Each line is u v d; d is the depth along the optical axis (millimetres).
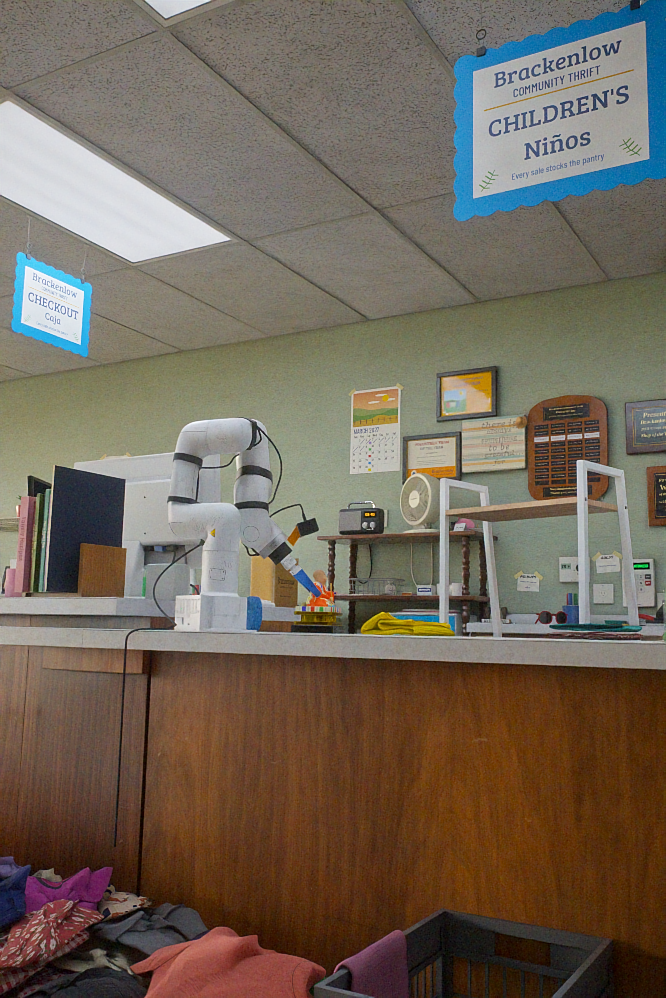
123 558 2334
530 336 4321
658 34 1802
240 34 2499
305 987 1569
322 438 4816
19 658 2342
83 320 3858
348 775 1840
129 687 2151
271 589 4162
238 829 1949
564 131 1871
